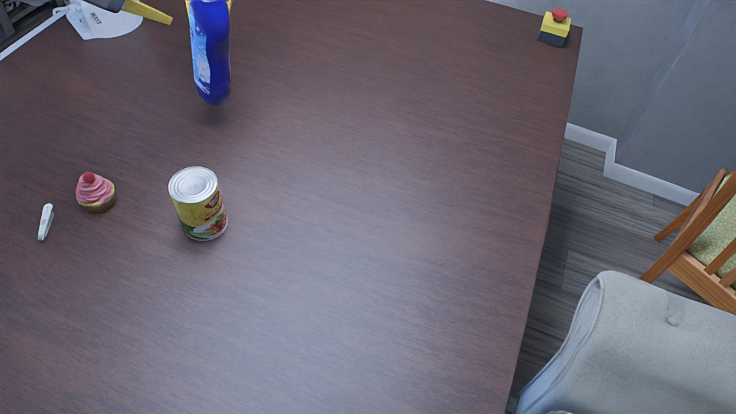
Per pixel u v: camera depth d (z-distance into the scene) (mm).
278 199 869
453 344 718
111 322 707
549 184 928
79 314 710
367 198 881
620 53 1809
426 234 840
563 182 2010
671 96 1683
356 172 919
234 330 713
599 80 1928
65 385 643
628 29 1730
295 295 754
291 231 828
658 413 932
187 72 1081
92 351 677
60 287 736
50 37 1152
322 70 1107
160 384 656
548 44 1235
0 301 712
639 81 1855
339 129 989
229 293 750
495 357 708
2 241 780
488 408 661
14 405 619
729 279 1180
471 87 1099
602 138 2102
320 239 821
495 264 809
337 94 1057
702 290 1256
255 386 664
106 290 738
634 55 1790
